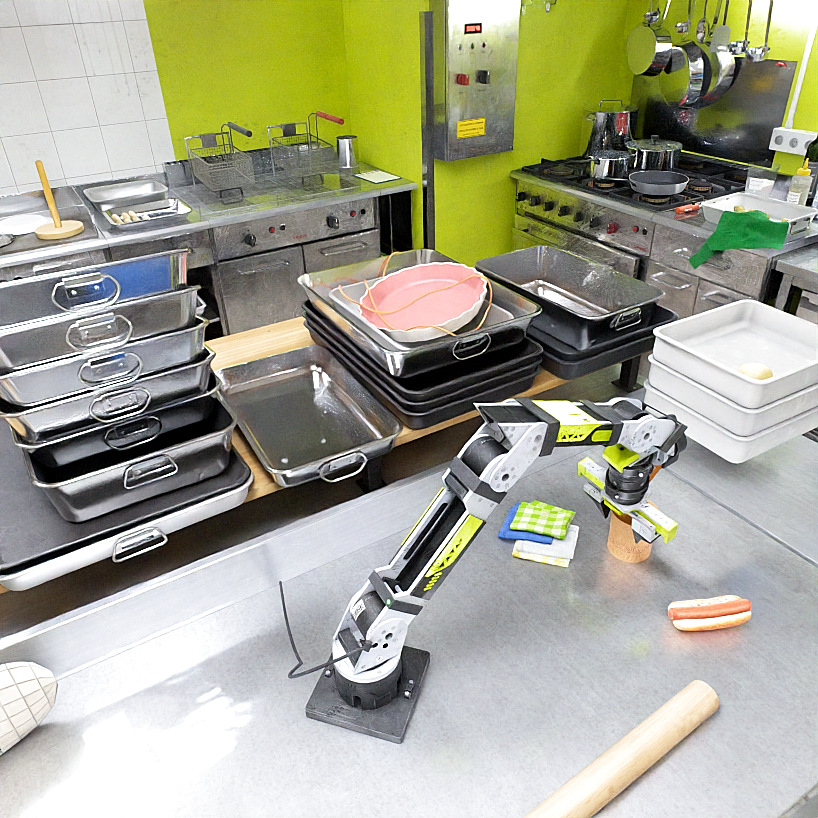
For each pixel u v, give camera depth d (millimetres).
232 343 1631
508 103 3027
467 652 1025
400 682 967
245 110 3321
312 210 3030
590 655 1014
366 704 926
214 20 3079
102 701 973
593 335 1442
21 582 958
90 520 1042
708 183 2975
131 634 1041
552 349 1411
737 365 1346
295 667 970
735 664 993
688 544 1203
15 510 1063
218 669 1013
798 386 1251
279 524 1280
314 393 1409
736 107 2972
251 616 1096
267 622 1085
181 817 834
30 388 934
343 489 1362
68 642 988
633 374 1639
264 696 972
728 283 2493
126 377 1001
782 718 920
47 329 918
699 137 3169
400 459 1442
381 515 1212
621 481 1032
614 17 3285
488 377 1309
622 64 3418
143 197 2934
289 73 3351
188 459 1069
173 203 2931
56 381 948
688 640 1031
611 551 1186
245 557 1091
